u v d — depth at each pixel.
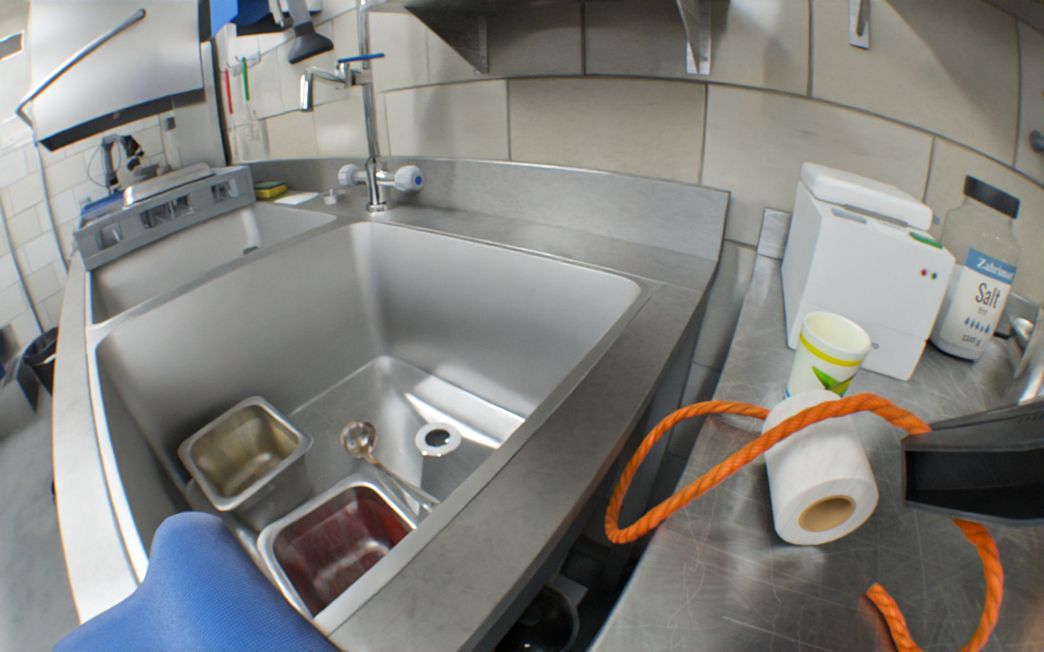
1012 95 0.156
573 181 0.563
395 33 0.653
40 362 1.364
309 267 0.636
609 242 0.546
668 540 0.161
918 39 0.223
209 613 0.111
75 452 0.210
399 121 0.745
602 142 0.540
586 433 0.252
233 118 1.197
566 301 0.511
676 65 0.431
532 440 0.249
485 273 0.573
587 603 0.885
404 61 0.672
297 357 0.660
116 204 0.945
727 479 0.186
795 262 0.316
